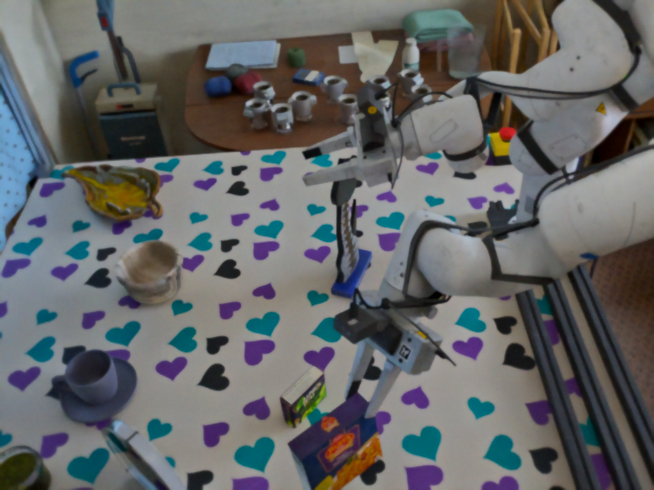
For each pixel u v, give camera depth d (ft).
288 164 5.619
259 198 5.301
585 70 3.078
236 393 3.941
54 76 7.873
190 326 4.349
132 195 5.366
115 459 3.666
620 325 7.530
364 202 5.187
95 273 4.772
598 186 2.193
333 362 4.067
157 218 5.190
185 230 5.064
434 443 3.625
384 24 8.082
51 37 7.878
